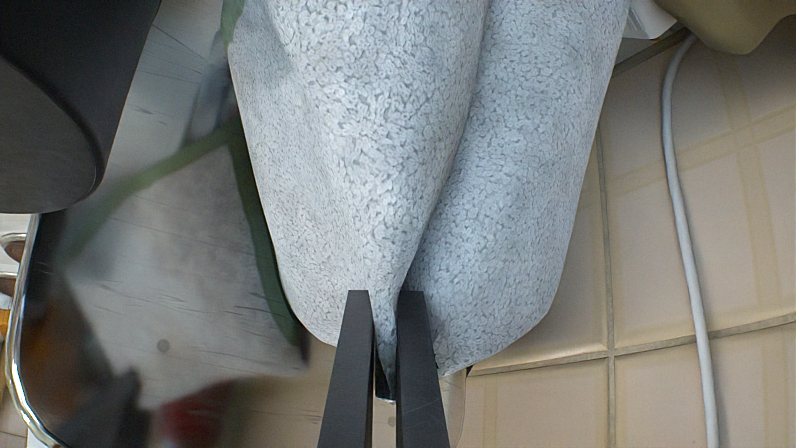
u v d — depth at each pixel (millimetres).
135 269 174
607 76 131
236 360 186
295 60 84
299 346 201
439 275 107
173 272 181
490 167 110
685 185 243
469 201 110
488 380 318
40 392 147
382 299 91
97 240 169
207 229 191
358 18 79
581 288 280
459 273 105
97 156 86
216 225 194
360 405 64
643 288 250
